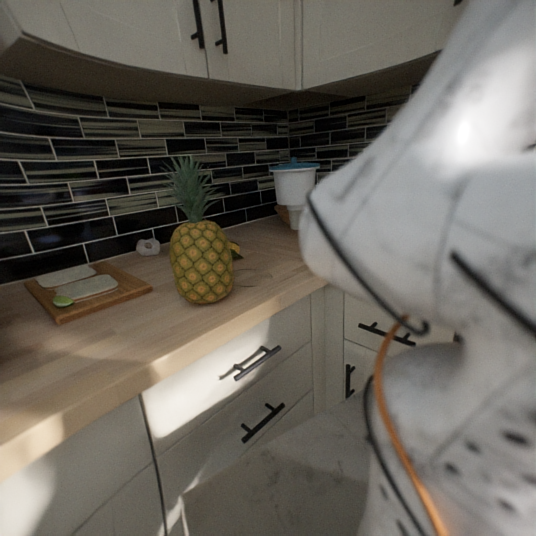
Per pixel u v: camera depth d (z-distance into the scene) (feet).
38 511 1.401
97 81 2.425
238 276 2.496
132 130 3.145
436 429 0.632
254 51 2.804
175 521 1.943
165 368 1.561
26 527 1.393
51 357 1.609
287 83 3.133
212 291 1.935
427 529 0.731
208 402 1.951
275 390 2.456
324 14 2.894
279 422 2.582
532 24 0.552
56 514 1.450
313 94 4.334
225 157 4.023
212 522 1.197
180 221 3.718
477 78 0.577
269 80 2.958
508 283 0.471
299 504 1.223
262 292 2.171
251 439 2.346
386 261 0.609
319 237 0.738
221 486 1.303
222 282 1.960
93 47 1.941
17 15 1.760
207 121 3.741
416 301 0.605
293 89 3.209
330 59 2.930
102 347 1.657
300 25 3.036
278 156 4.714
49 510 1.427
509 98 0.604
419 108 0.615
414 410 0.675
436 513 0.682
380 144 0.673
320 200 0.756
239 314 1.891
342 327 2.694
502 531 0.646
